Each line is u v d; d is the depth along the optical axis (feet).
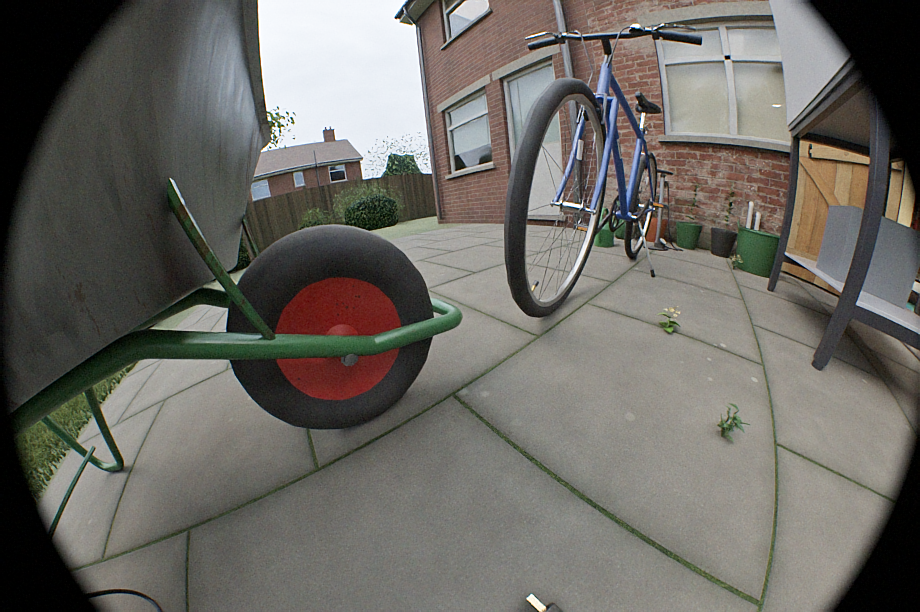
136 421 1.110
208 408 1.440
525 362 1.787
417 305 1.291
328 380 1.139
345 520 0.825
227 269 0.864
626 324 2.080
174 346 0.438
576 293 2.863
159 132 0.172
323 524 0.792
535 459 1.080
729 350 1.435
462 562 0.674
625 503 0.763
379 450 1.197
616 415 1.211
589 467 0.970
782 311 1.738
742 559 0.325
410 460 1.136
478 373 1.738
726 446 0.793
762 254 2.757
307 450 1.177
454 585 0.592
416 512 0.879
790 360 1.065
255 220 17.444
